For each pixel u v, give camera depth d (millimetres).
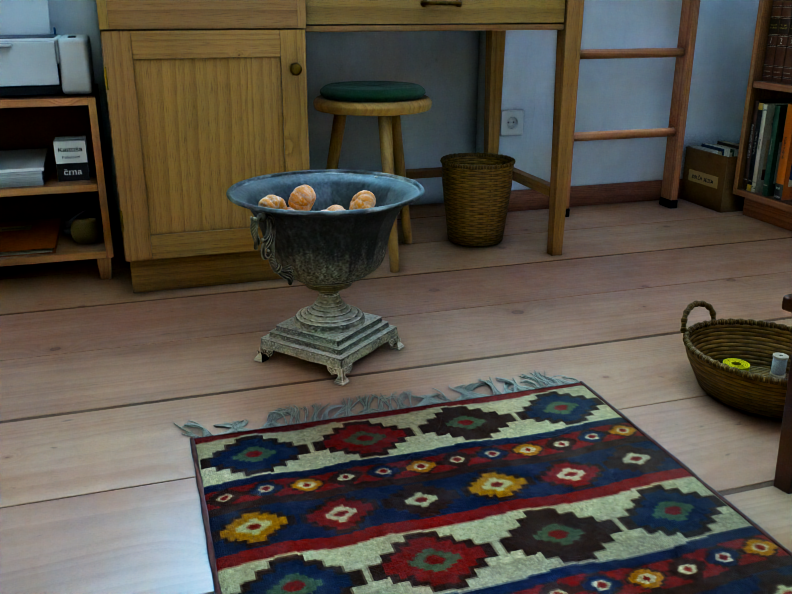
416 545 1101
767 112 2641
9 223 2325
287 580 1034
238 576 1042
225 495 1210
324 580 1034
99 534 1131
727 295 2049
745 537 1120
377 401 1506
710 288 2099
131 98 1871
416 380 1589
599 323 1871
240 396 1524
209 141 1960
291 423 1421
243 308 1955
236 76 1932
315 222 1463
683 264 2288
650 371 1630
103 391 1542
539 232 2600
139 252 1986
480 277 2177
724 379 1451
